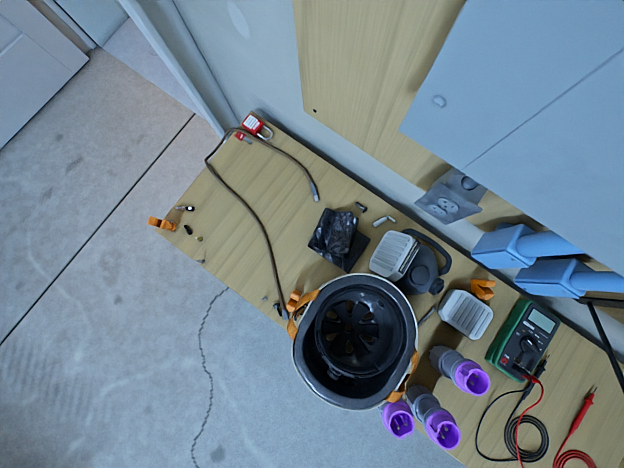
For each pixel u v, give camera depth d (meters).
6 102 1.219
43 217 1.267
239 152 0.729
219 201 0.710
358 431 1.136
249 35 0.503
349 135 0.550
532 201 0.236
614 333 0.611
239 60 0.607
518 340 0.622
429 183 0.517
